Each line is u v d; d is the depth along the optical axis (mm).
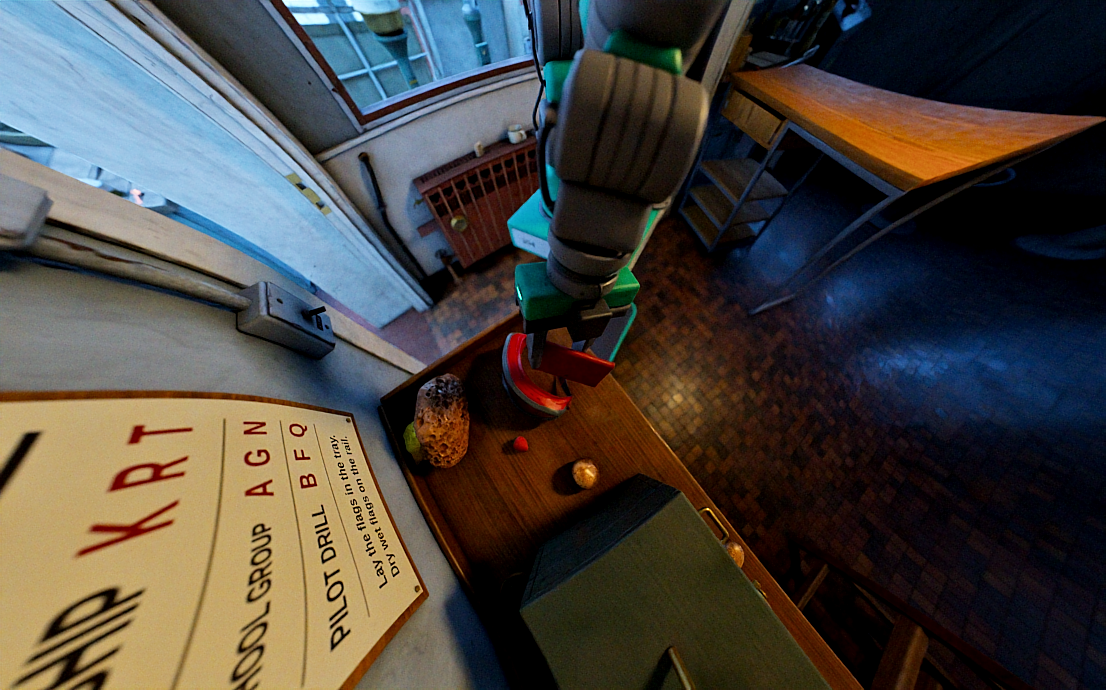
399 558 236
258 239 788
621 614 186
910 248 1816
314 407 259
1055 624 955
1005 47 1642
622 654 174
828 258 1768
